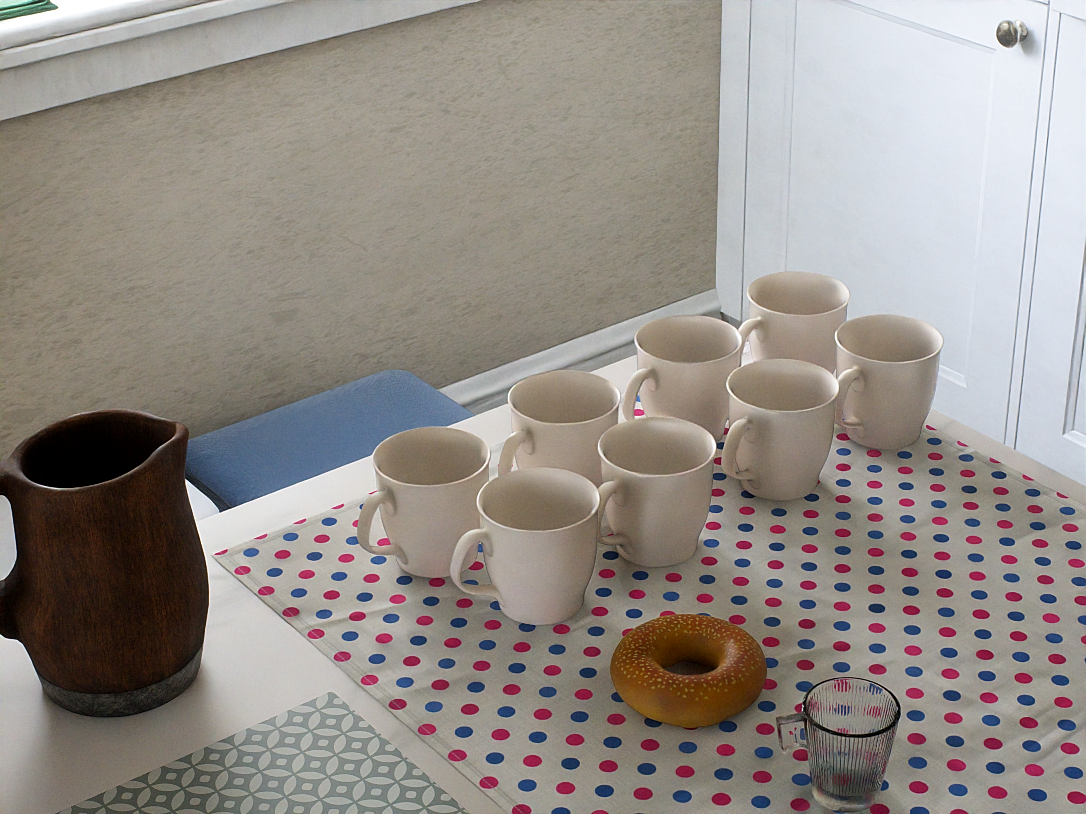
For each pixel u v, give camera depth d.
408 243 3.076
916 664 1.355
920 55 2.974
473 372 3.260
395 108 2.964
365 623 1.412
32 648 1.302
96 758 1.286
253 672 1.365
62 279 2.730
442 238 3.113
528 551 1.362
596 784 1.253
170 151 2.757
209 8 2.673
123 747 1.296
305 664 1.372
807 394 1.565
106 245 2.752
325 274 3.001
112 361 2.829
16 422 2.770
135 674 1.301
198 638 1.338
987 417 3.085
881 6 2.995
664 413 1.593
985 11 2.833
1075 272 2.849
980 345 3.049
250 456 2.806
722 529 1.509
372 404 2.931
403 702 1.331
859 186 3.169
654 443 1.493
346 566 1.476
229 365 2.956
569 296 3.327
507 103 3.091
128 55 2.644
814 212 3.274
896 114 3.053
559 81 3.138
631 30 3.189
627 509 1.437
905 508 1.530
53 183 2.666
